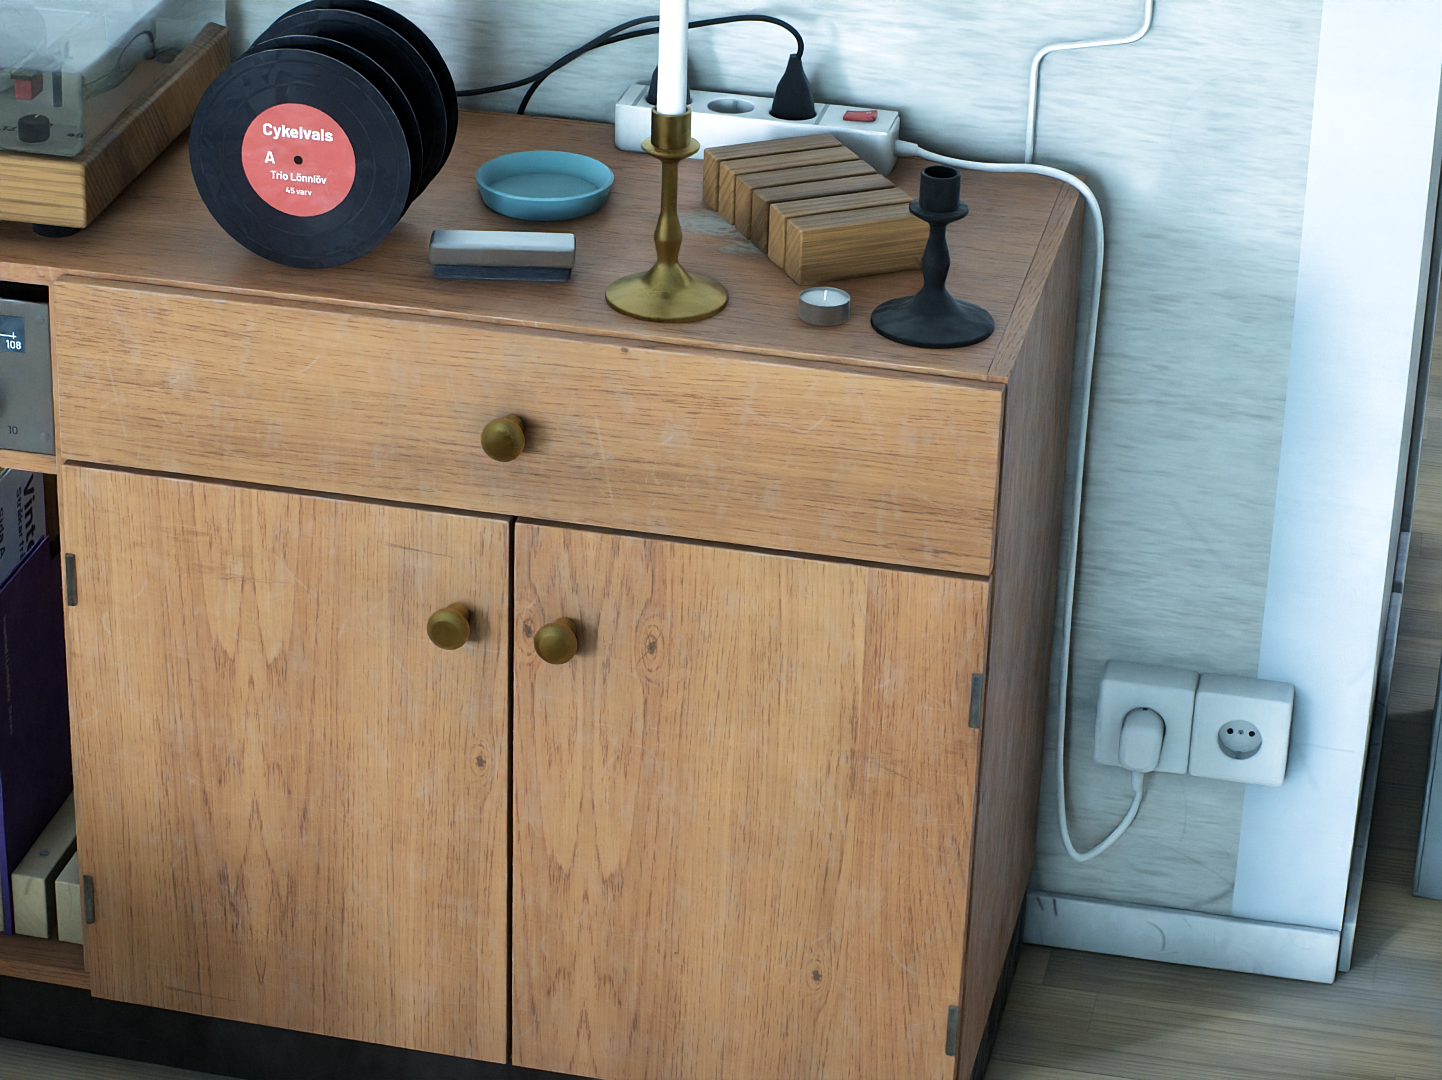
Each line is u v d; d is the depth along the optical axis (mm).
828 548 2839
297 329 2858
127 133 2983
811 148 3048
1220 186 3133
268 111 2854
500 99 3242
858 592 2849
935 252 2815
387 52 2918
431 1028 3106
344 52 2855
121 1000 3165
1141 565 3296
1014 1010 3372
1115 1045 3325
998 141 3160
